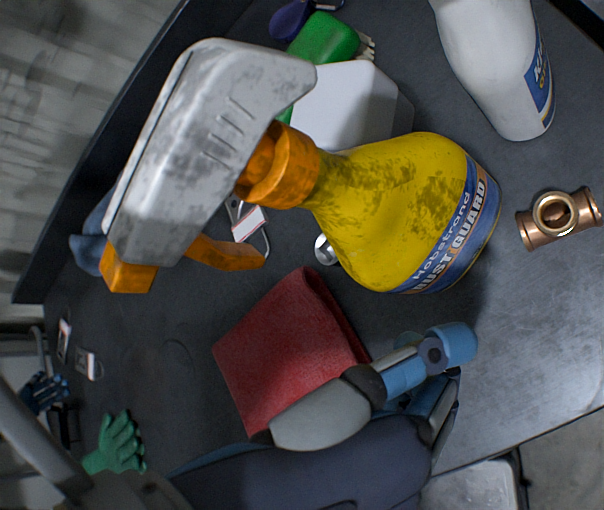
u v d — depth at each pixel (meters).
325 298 0.394
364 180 0.182
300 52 0.368
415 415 0.136
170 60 0.550
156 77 0.565
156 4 0.535
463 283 0.317
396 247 0.220
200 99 0.112
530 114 0.247
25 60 0.515
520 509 0.885
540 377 0.272
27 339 1.095
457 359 0.149
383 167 0.189
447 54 0.220
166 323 0.574
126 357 0.645
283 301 0.400
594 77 0.259
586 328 0.255
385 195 0.189
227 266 0.166
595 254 0.256
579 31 0.266
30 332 1.087
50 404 0.710
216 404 0.493
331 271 0.401
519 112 0.242
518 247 0.292
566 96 0.273
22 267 0.883
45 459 0.085
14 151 0.638
